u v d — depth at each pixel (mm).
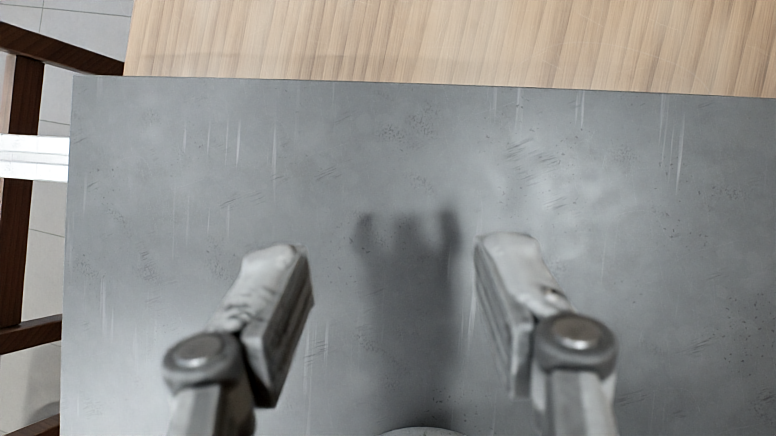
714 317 331
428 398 372
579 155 345
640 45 377
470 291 363
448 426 369
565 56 388
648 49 376
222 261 401
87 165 423
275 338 85
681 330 335
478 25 400
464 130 360
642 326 340
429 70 409
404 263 372
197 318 407
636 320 341
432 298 368
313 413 390
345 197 379
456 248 364
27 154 451
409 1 411
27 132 645
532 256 99
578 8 385
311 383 389
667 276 336
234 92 394
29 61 632
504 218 356
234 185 396
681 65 372
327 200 382
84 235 426
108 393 427
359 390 382
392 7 413
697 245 332
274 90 387
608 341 71
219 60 446
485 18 399
